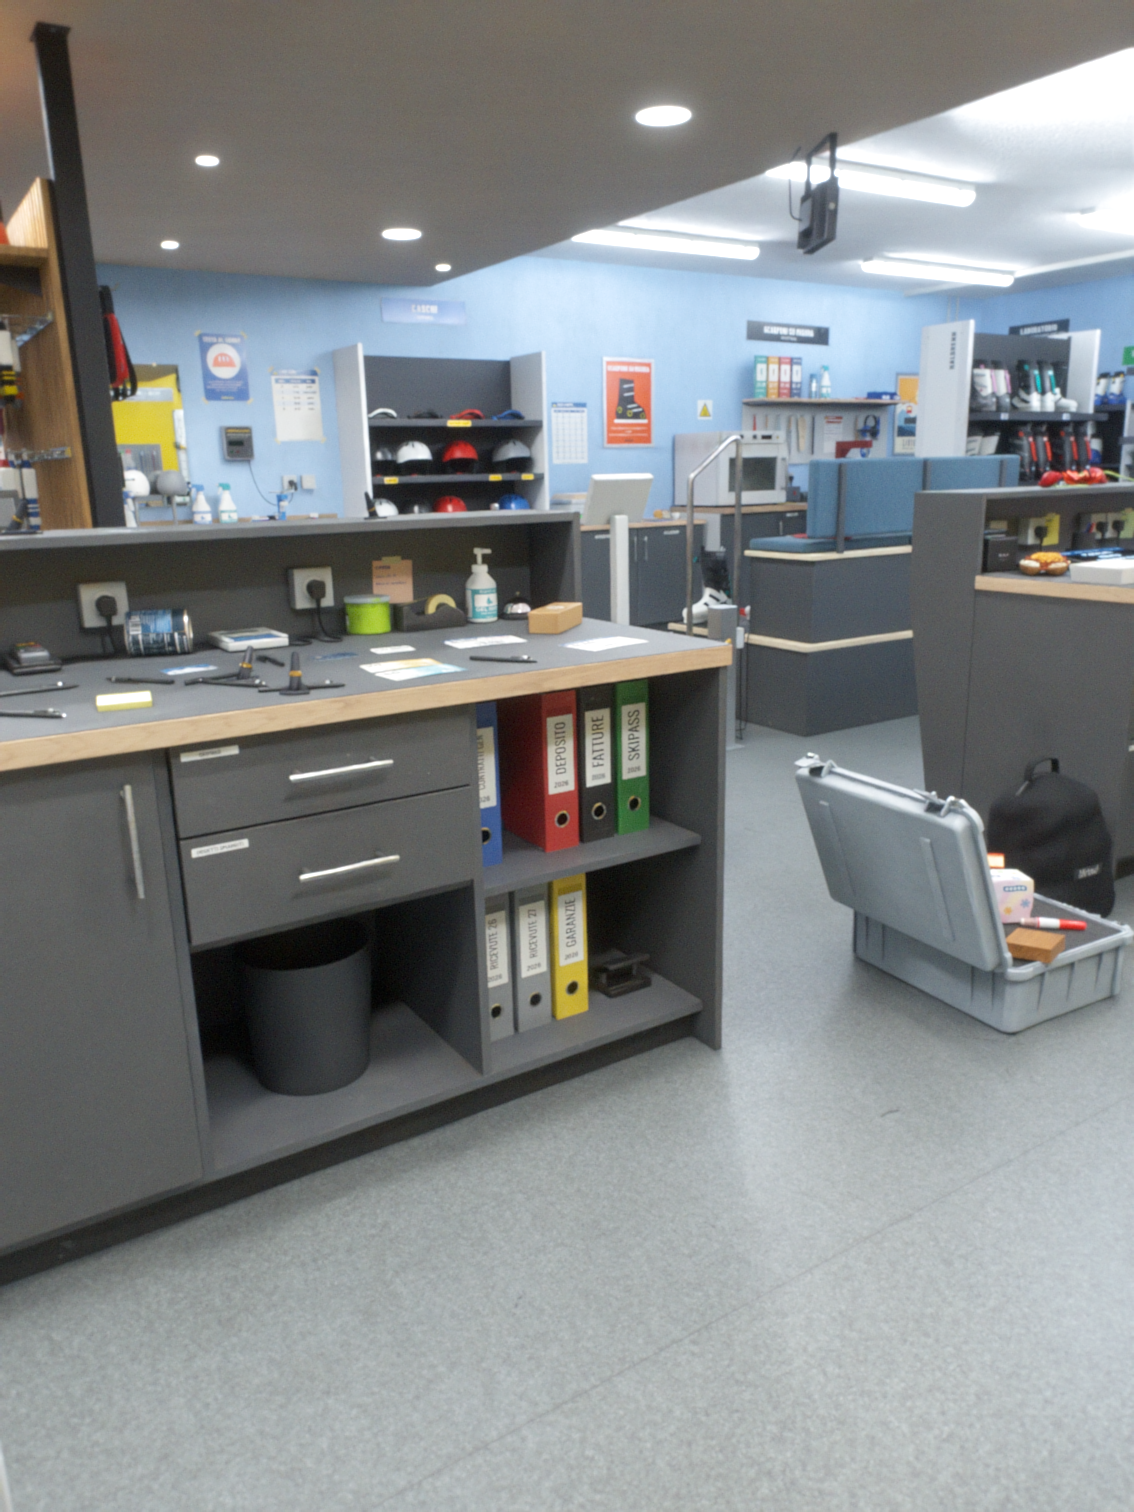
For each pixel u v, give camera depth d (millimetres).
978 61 3303
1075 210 6436
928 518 3377
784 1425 1422
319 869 1781
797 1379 1493
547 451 7342
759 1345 1552
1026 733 3204
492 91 3467
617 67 3284
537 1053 2147
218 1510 1323
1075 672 3042
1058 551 3778
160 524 6504
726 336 8463
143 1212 1799
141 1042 1680
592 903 2664
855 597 5017
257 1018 1990
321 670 1933
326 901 1799
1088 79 4206
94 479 3199
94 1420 1453
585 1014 2295
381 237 5580
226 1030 2263
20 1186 1625
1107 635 2947
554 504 7679
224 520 6604
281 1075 2008
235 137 3877
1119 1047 2312
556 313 7644
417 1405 1465
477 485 7574
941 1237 1759
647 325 8061
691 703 2214
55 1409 1472
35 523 3395
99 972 1624
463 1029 2111
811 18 2955
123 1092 1680
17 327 3696
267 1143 1877
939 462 5143
